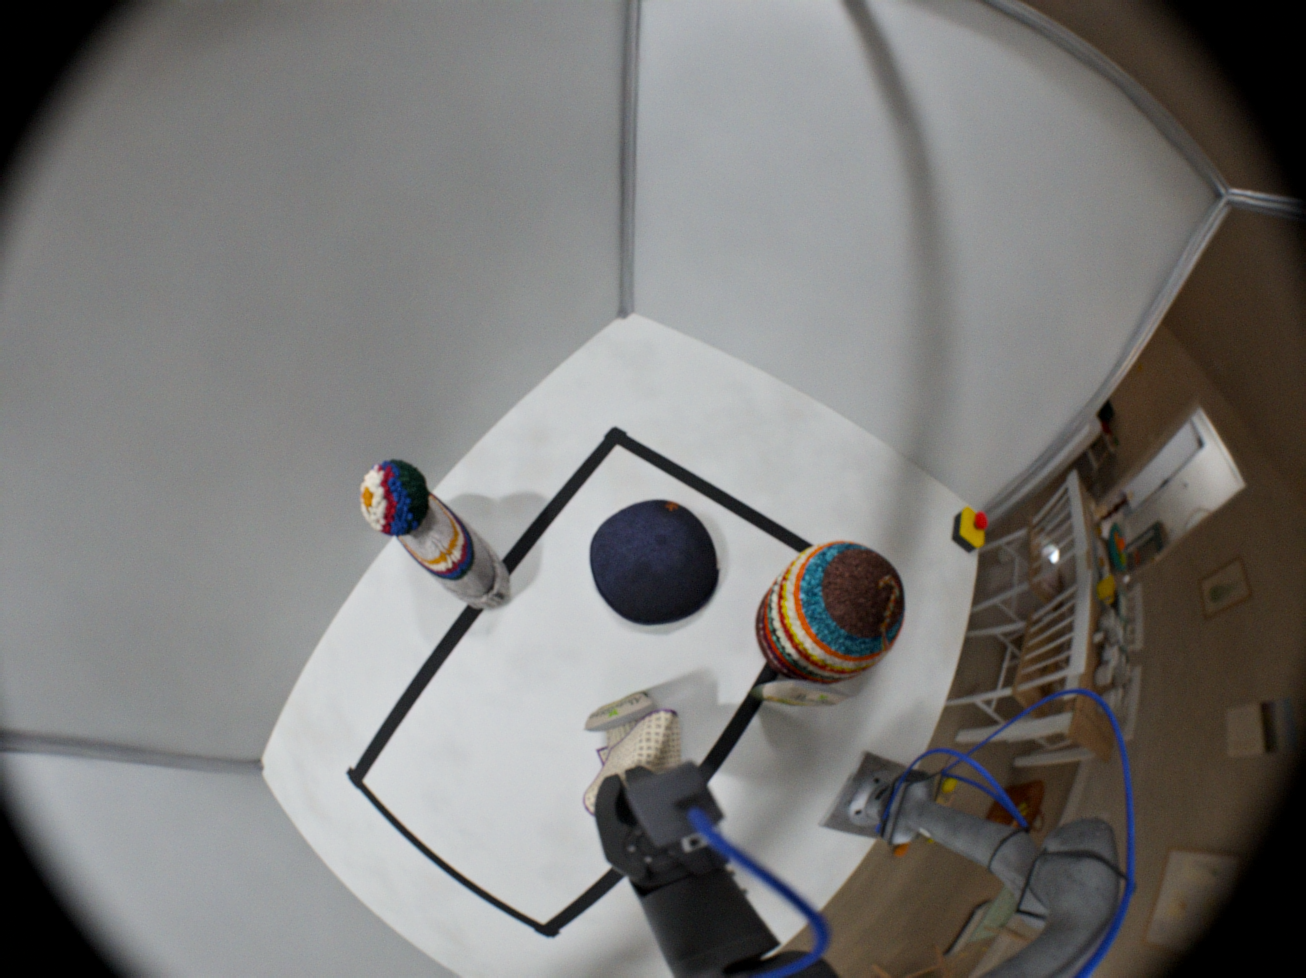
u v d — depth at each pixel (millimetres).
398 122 188
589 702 477
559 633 526
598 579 516
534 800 391
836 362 670
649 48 295
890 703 460
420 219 325
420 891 238
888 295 492
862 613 385
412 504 349
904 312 494
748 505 640
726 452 694
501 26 143
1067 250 154
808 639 407
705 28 223
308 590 419
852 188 383
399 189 267
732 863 337
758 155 426
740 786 412
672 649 521
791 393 779
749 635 532
